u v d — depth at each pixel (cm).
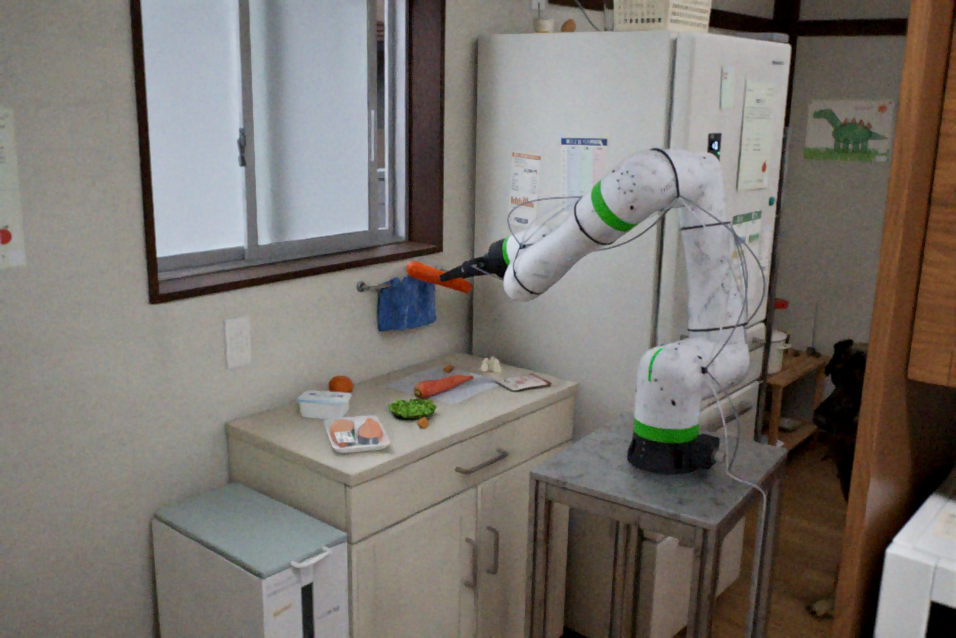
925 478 119.1
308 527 194.7
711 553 168.2
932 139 94.0
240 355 218.8
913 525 105.0
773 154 268.8
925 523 105.6
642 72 230.8
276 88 228.7
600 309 251.5
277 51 227.0
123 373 196.7
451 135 264.0
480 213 273.1
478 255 276.5
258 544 187.0
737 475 187.8
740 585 315.5
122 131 187.2
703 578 170.9
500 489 235.0
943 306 97.5
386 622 209.4
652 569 255.6
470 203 275.7
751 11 399.3
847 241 421.9
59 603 194.1
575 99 244.9
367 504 197.8
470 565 230.5
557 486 185.2
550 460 193.5
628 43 231.9
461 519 224.3
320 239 247.5
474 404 235.2
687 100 224.6
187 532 192.3
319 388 241.3
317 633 191.2
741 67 242.7
